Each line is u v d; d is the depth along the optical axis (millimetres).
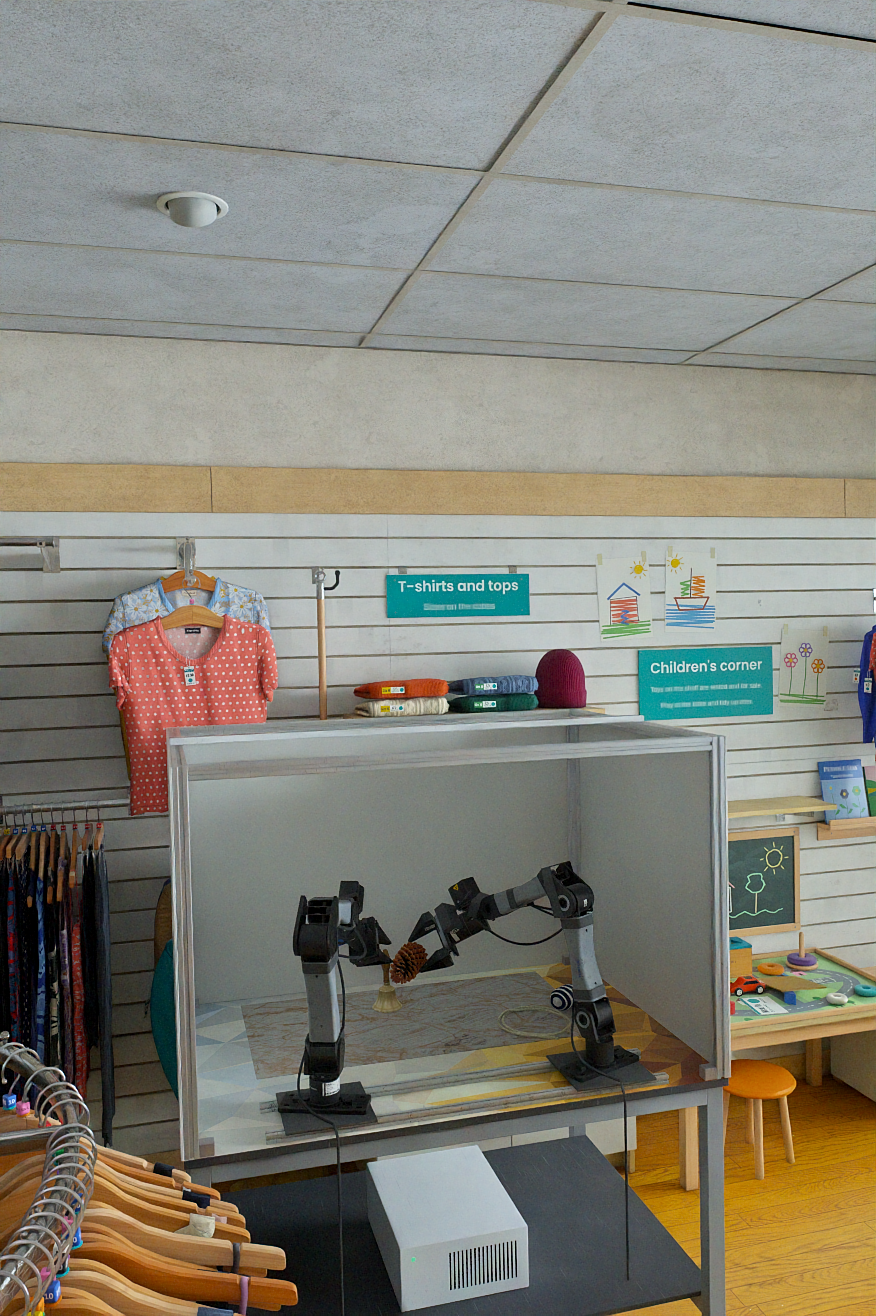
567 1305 2355
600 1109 2272
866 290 2988
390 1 1559
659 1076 2311
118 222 2367
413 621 3538
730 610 3868
